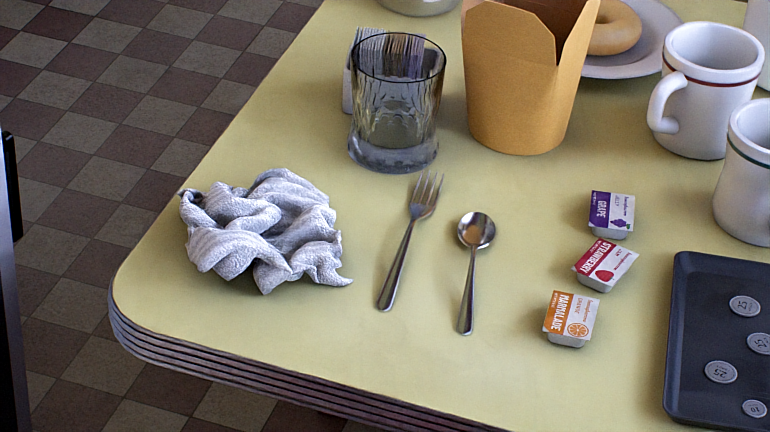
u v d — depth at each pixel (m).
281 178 1.372
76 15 3.058
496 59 1.404
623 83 1.567
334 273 1.296
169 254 1.320
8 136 1.458
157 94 2.862
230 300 1.279
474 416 1.192
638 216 1.398
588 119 1.513
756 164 1.328
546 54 1.379
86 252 2.503
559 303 1.276
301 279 1.304
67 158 2.695
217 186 1.347
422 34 1.487
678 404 1.209
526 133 1.441
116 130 2.767
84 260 2.487
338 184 1.409
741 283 1.328
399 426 1.212
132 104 2.832
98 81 2.884
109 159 2.699
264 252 1.259
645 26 1.632
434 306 1.287
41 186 2.630
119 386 2.273
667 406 1.198
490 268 1.330
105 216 2.577
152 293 1.280
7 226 1.462
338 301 1.286
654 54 1.579
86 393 2.258
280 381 1.228
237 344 1.239
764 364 1.250
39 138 2.735
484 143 1.467
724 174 1.375
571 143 1.480
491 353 1.247
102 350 2.329
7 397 1.559
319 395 1.221
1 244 1.463
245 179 1.407
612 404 1.210
